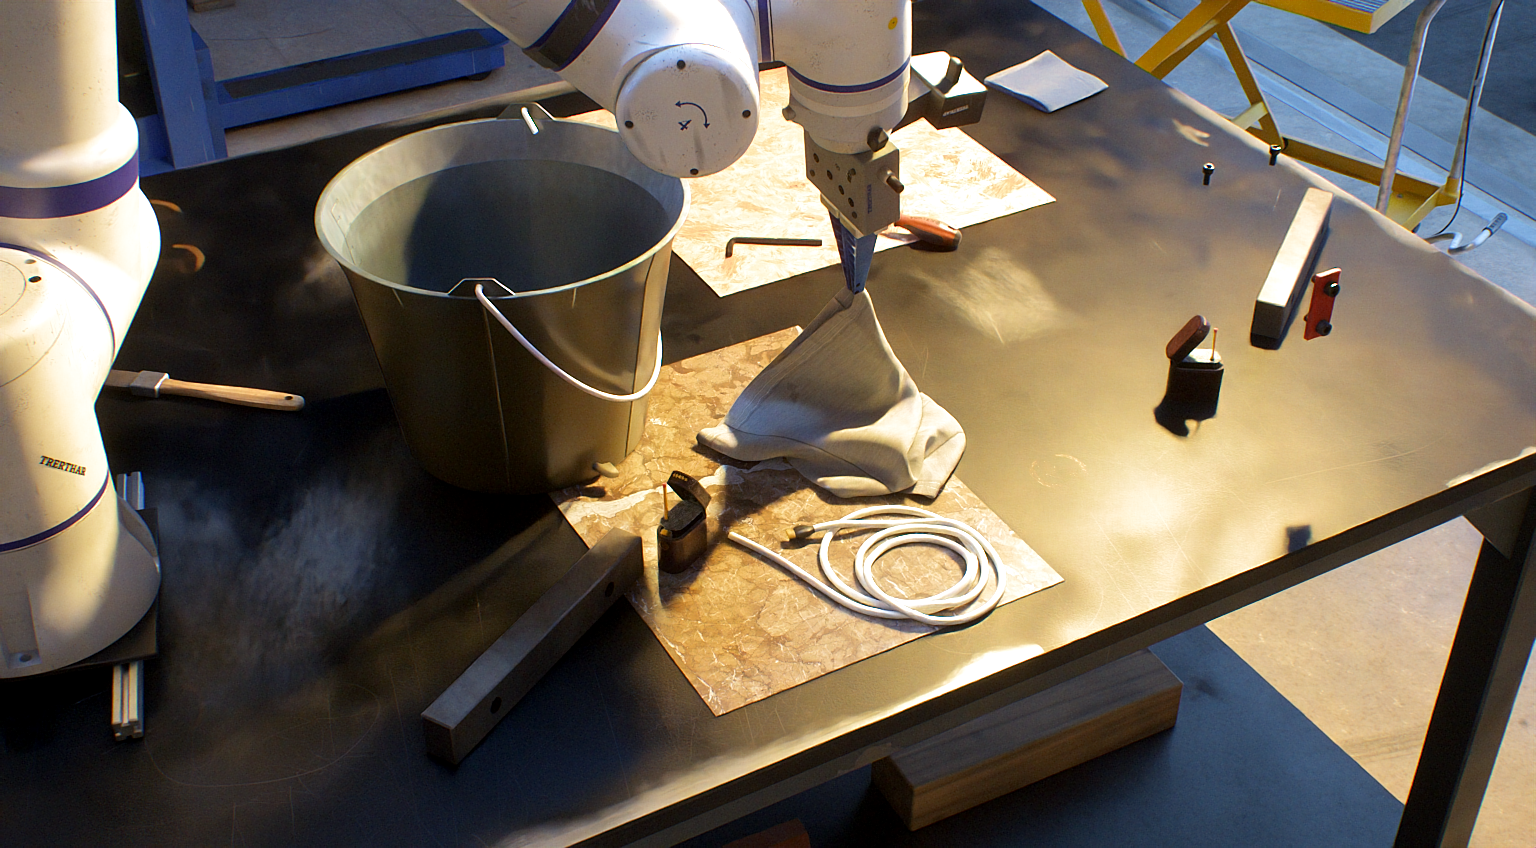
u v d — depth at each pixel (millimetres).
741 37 1310
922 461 1715
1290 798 2336
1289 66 4554
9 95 1394
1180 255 2053
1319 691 2809
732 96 1271
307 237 2057
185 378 1837
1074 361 1883
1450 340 1924
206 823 1378
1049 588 1603
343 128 4227
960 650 1539
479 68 4382
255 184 2151
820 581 1604
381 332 1606
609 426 1682
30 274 1392
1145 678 2397
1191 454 1760
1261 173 2207
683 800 1403
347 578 1600
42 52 1383
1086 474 1733
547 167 1782
